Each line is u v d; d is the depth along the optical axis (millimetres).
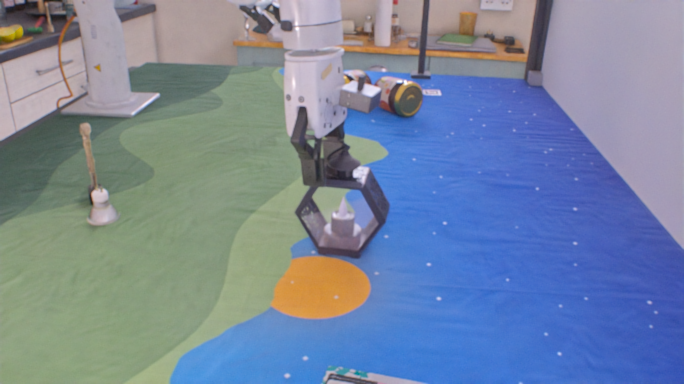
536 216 952
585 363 633
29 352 626
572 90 1439
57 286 739
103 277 761
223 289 745
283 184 1041
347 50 2523
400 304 725
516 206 984
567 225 926
